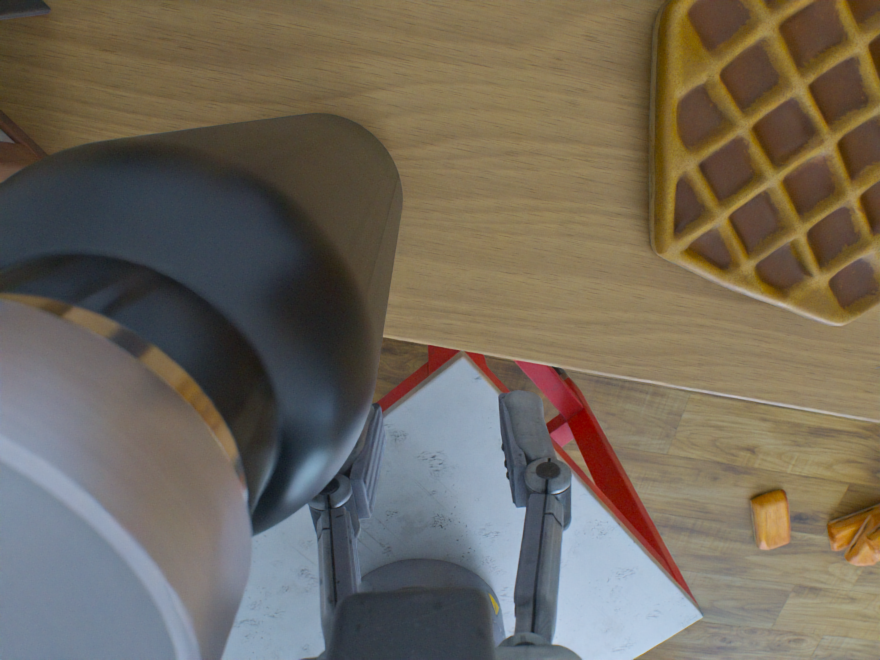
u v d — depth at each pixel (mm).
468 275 289
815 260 273
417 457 536
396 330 298
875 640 1527
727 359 311
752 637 1502
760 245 272
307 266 88
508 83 257
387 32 248
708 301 298
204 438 57
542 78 257
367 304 102
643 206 279
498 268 288
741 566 1410
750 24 237
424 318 296
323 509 149
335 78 254
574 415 996
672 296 297
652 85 253
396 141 265
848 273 281
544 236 283
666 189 258
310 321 86
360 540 569
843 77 248
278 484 91
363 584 90
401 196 257
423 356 1176
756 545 1388
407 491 550
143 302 68
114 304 65
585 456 896
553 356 306
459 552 578
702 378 314
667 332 304
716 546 1384
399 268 286
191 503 51
